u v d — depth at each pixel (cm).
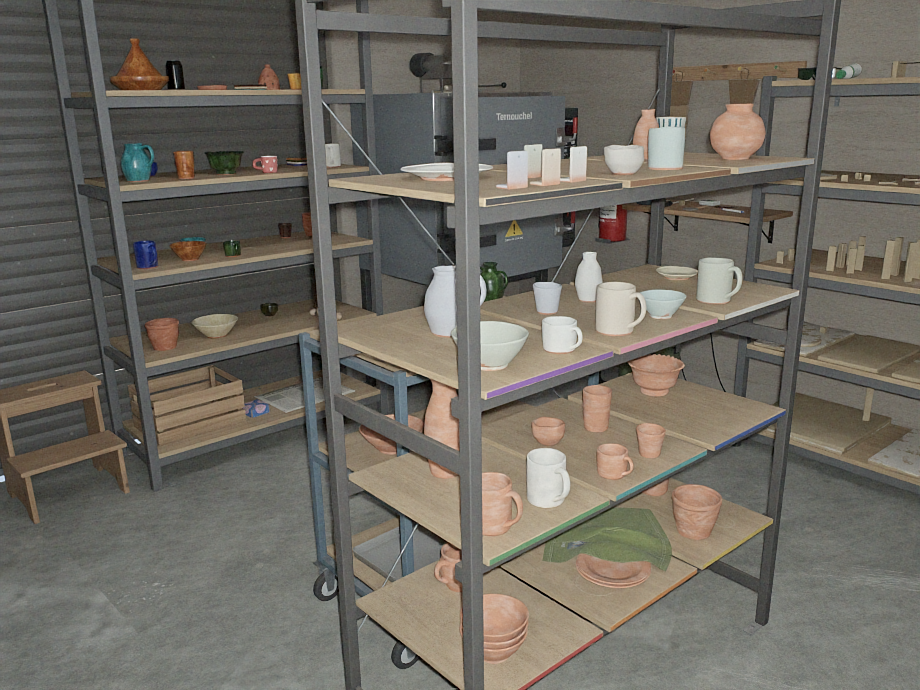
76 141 322.3
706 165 182.4
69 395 325.3
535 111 381.6
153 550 287.6
